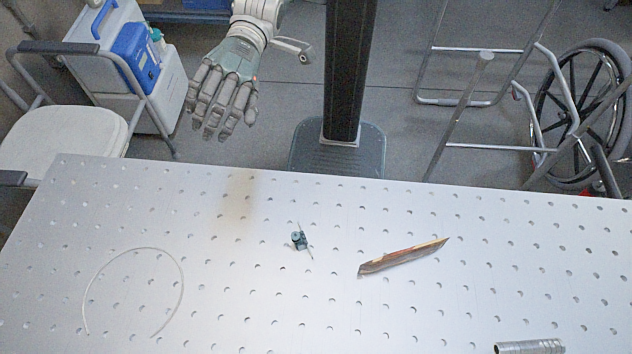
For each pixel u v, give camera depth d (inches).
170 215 31.92
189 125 75.06
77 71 57.81
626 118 48.14
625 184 66.41
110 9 59.74
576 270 28.91
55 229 31.37
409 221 31.31
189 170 34.35
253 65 20.91
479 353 25.91
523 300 27.76
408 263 29.39
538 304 27.60
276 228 31.14
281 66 83.86
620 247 29.85
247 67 20.34
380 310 27.52
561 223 31.02
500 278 28.66
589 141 71.55
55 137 51.26
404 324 26.98
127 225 31.47
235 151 71.46
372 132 61.46
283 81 81.32
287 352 26.11
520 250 29.83
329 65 46.73
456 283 28.50
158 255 30.19
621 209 31.97
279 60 84.92
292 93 79.37
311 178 33.70
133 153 71.55
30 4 59.82
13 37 57.04
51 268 29.58
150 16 74.87
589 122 47.37
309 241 30.48
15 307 28.01
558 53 84.85
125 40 55.61
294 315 27.42
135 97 62.26
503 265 29.20
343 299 27.98
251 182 33.56
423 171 68.46
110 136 51.22
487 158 69.79
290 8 95.23
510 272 28.89
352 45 43.50
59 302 28.16
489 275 28.79
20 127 52.30
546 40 87.28
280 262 29.57
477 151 70.67
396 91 79.26
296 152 59.52
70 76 69.77
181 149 71.90
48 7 63.55
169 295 28.32
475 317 27.17
